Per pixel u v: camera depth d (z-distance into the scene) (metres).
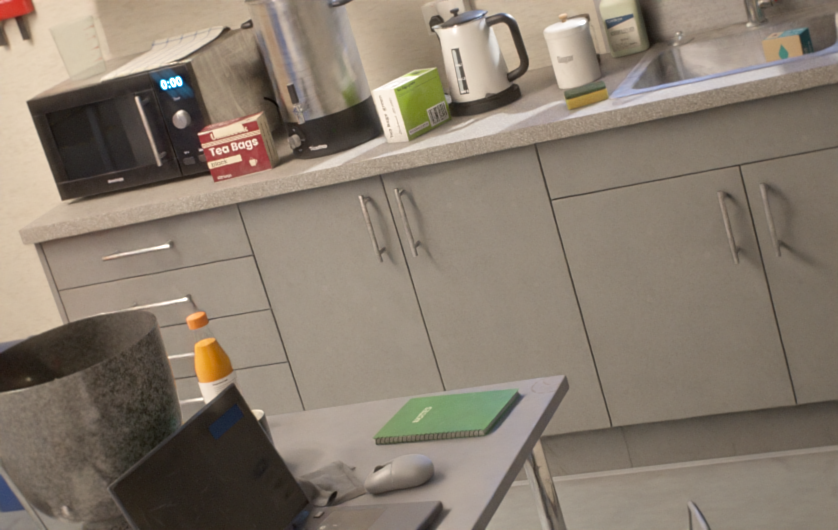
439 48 4.507
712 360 3.930
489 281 4.047
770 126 3.688
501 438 2.674
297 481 2.634
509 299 4.046
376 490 2.599
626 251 3.903
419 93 4.070
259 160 4.198
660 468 4.147
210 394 2.958
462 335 4.124
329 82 4.113
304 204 4.138
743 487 3.935
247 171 4.213
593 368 4.039
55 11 4.853
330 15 4.096
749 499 3.871
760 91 3.627
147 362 2.440
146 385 2.435
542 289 4.008
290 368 4.325
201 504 2.413
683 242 3.850
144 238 4.326
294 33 4.075
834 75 3.564
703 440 4.084
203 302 4.337
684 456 4.116
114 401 2.397
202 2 4.689
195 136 4.317
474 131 3.946
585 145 3.844
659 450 4.133
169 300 4.369
